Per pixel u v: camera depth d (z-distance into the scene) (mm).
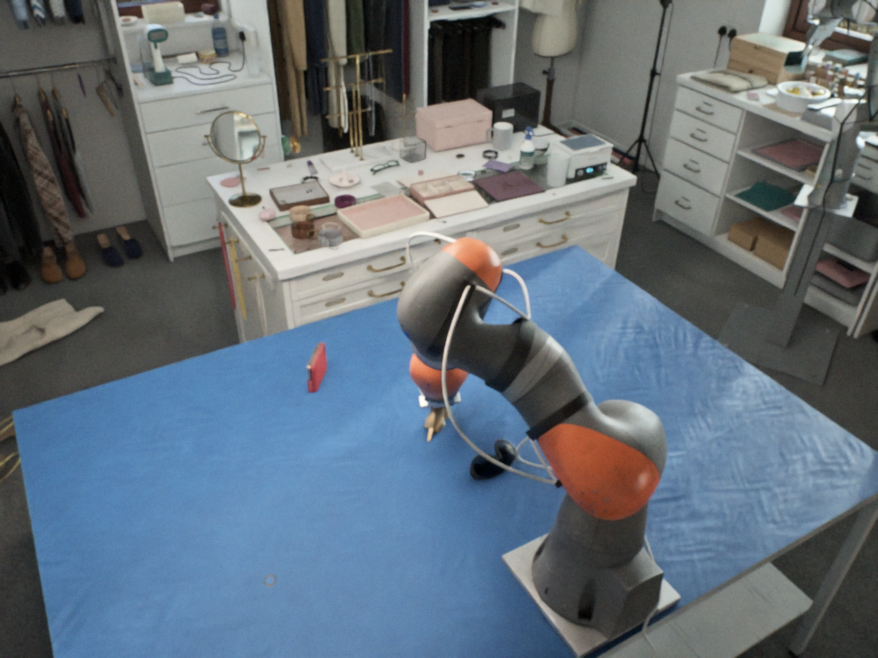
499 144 3142
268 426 1932
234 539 1641
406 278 2661
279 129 4074
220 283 3995
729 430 1943
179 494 1743
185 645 1438
